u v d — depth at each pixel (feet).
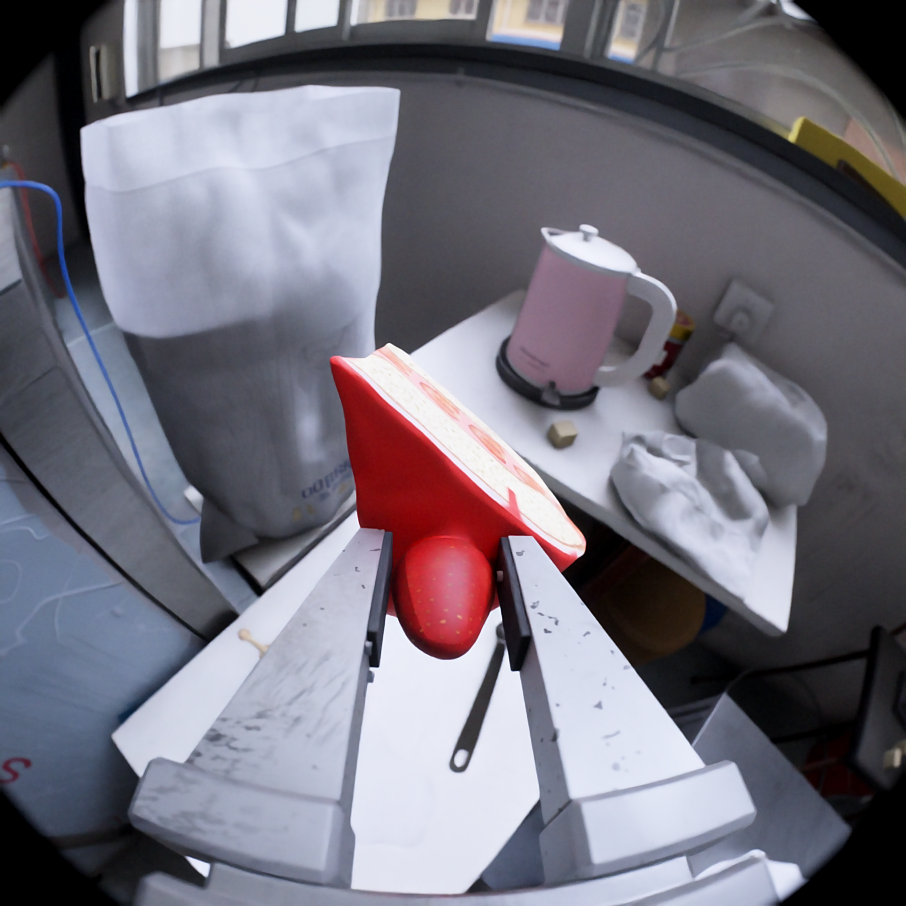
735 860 0.729
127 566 0.815
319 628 0.219
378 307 3.881
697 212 1.797
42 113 4.947
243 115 0.585
